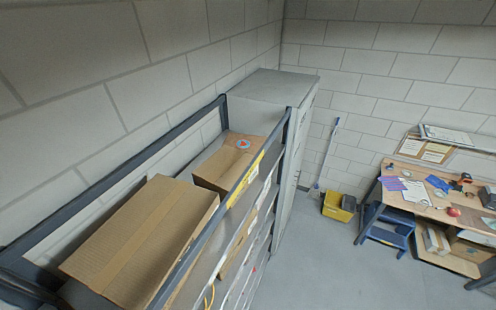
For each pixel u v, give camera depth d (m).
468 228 1.617
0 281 0.505
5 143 0.475
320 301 1.983
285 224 2.494
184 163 1.121
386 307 1.938
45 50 0.492
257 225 1.239
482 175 1.882
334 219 2.679
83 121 0.610
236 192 0.664
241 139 1.289
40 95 0.507
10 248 0.510
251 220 1.123
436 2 1.390
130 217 0.671
